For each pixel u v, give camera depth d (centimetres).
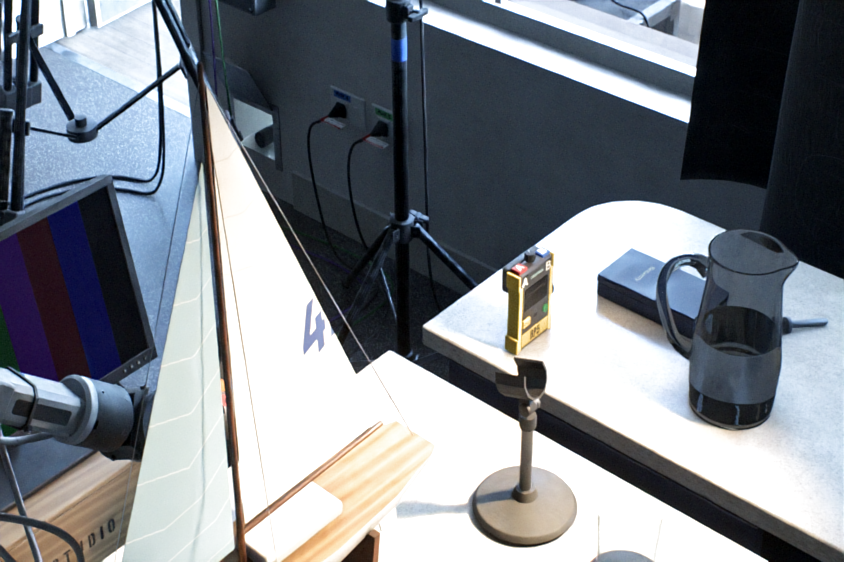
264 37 367.7
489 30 323.7
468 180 337.3
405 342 307.4
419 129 342.0
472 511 175.8
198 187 123.3
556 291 213.1
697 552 169.9
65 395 131.9
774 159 246.5
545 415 195.8
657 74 300.8
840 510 175.4
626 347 202.0
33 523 129.8
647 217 229.7
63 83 444.0
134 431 139.0
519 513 172.8
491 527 171.9
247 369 135.7
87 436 134.3
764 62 260.1
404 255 297.0
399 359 200.0
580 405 191.7
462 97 328.5
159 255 367.2
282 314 136.3
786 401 192.3
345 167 365.5
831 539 171.4
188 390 129.8
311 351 141.8
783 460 182.8
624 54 304.6
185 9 382.9
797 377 196.5
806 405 191.6
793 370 197.7
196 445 132.9
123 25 477.1
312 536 149.3
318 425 147.0
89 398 133.7
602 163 307.9
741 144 267.9
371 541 151.8
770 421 189.0
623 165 304.2
